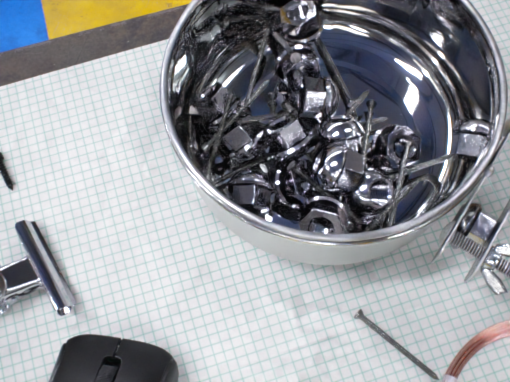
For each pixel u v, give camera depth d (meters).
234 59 0.391
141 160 0.373
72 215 0.362
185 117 0.368
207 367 0.331
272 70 0.391
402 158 0.346
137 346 0.321
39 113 0.386
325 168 0.327
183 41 0.333
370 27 0.392
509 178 0.365
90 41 0.404
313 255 0.320
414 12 0.363
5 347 0.336
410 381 0.326
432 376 0.324
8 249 0.355
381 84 0.387
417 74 0.386
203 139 0.374
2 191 0.368
